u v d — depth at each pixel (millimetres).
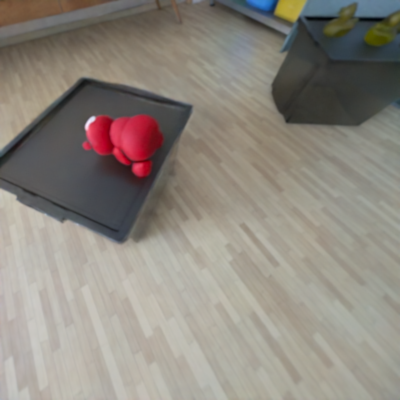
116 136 309
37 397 394
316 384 398
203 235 561
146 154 308
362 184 641
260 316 459
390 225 568
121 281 502
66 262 528
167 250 540
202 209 603
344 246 539
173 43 1166
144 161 346
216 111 841
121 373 411
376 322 450
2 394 397
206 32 1236
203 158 707
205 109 848
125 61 1066
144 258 530
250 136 761
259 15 1197
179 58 1075
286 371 409
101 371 413
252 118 814
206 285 494
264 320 455
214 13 1391
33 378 409
